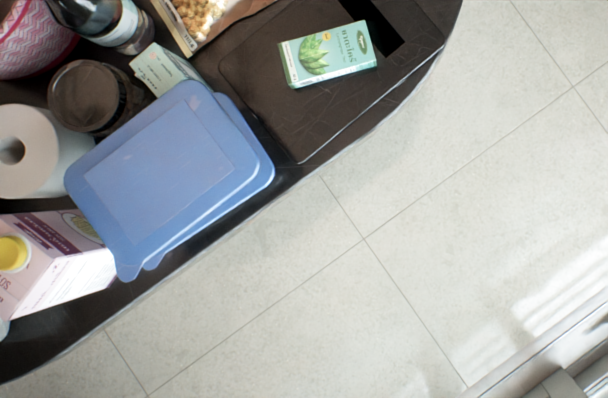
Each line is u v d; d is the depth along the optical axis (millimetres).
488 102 1626
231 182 704
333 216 1608
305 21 872
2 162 771
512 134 1621
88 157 707
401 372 1582
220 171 704
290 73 830
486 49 1636
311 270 1599
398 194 1611
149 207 702
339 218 1608
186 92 711
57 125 787
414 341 1587
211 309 1594
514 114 1624
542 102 1626
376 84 866
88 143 849
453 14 880
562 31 1638
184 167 704
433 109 1626
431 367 1582
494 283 1596
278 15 873
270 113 864
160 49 757
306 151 860
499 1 1644
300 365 1584
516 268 1598
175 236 702
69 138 802
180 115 708
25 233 652
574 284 1595
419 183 1613
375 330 1589
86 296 856
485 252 1601
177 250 860
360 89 866
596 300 1589
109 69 754
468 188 1612
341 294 1595
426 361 1583
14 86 876
